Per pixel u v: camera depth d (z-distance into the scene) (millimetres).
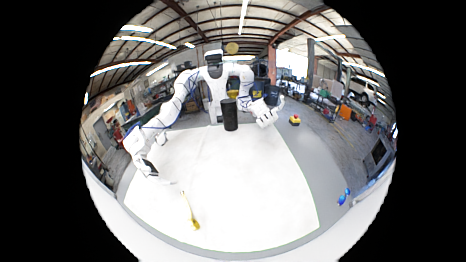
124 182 224
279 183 312
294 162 380
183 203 251
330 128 1812
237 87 3484
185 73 466
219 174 366
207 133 597
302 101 3678
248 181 335
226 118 540
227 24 2435
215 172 374
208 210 243
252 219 216
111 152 1300
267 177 341
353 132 1555
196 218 212
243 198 281
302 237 118
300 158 393
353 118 2168
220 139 548
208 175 362
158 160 417
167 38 2016
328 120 2187
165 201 240
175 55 1825
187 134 613
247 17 1783
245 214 233
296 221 177
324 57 3971
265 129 605
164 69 2052
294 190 276
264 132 579
